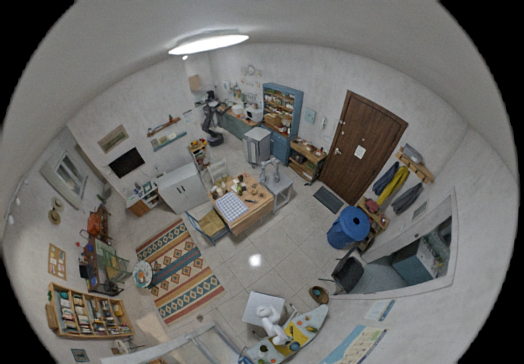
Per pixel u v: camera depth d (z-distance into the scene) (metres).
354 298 1.235
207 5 0.126
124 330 1.207
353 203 2.828
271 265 2.381
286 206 3.066
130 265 2.266
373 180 2.159
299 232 2.715
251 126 3.470
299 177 3.517
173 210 3.098
